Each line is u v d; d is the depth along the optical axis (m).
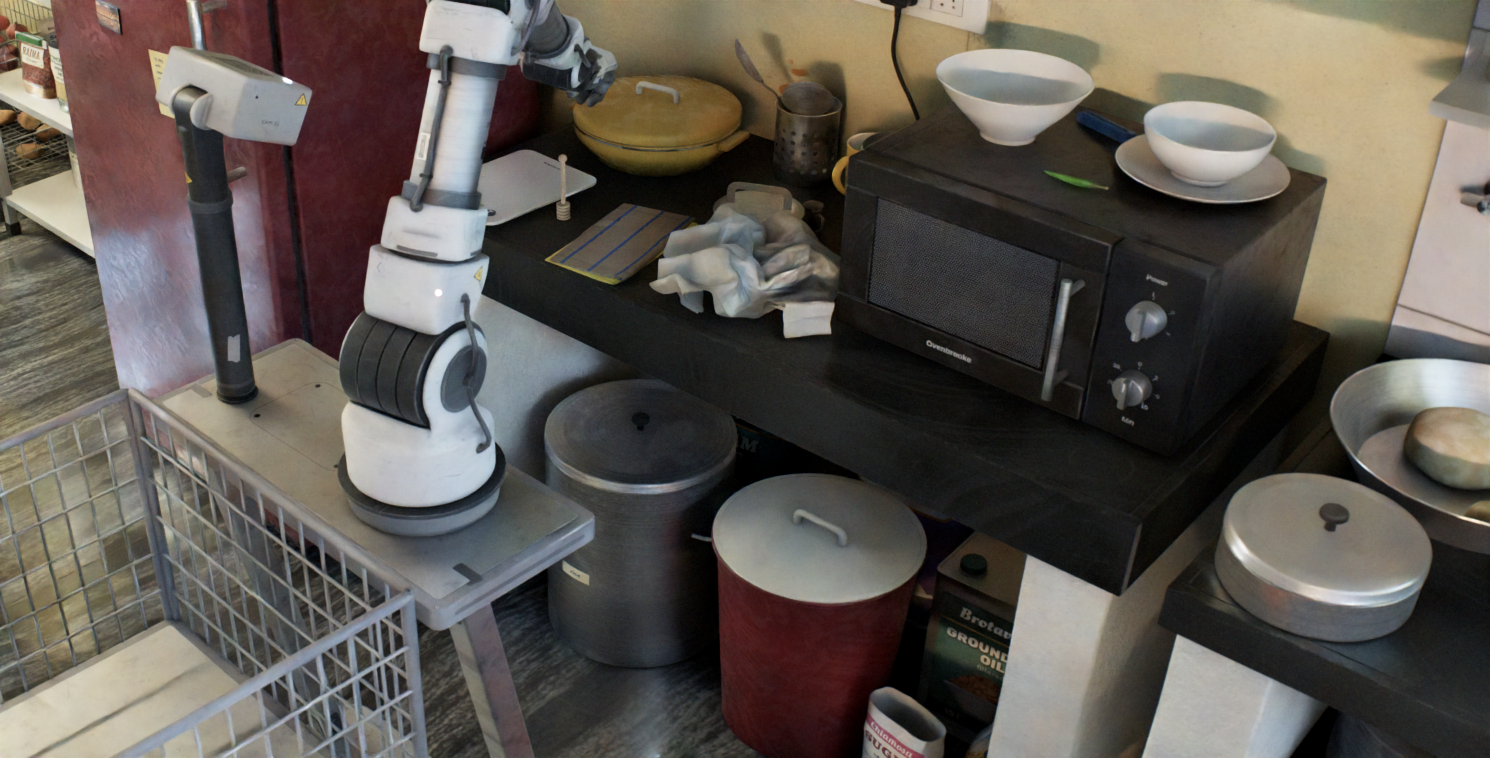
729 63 2.572
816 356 1.970
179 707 1.829
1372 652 1.440
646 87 2.491
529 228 2.309
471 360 1.562
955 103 1.912
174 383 2.932
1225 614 1.506
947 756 2.344
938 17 2.237
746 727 2.362
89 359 3.474
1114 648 1.824
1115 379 1.739
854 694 2.268
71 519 2.950
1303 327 1.986
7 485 3.051
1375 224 1.879
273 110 1.656
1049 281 1.759
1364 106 1.838
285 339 2.576
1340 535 1.499
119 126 2.712
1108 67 2.077
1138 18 2.019
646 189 2.415
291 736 1.784
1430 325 1.860
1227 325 1.707
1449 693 1.383
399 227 1.534
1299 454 1.737
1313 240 1.947
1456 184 1.779
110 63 2.653
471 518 1.618
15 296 3.740
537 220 2.332
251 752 1.761
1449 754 1.371
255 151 2.411
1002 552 2.320
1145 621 1.880
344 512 1.646
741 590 2.223
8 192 3.982
